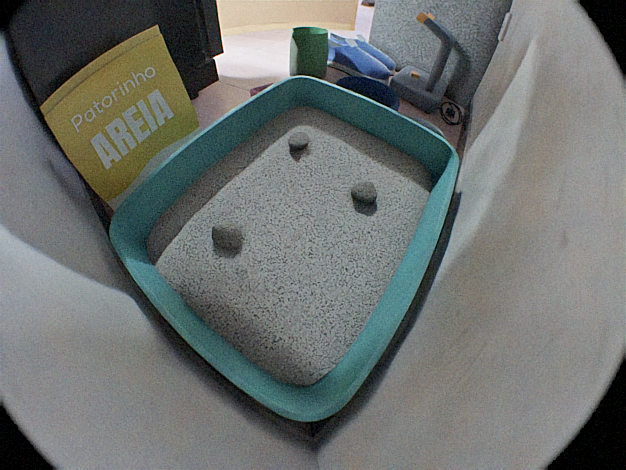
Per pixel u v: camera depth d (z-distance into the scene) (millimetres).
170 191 320
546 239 81
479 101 446
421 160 394
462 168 372
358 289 279
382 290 282
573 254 50
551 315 50
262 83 611
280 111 447
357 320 259
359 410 166
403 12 492
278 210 332
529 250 96
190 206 332
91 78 177
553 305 52
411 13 477
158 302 198
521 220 121
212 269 287
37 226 100
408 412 106
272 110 425
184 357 197
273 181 361
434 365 128
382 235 319
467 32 402
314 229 319
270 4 814
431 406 92
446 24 431
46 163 179
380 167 384
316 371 229
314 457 131
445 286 205
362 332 247
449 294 185
